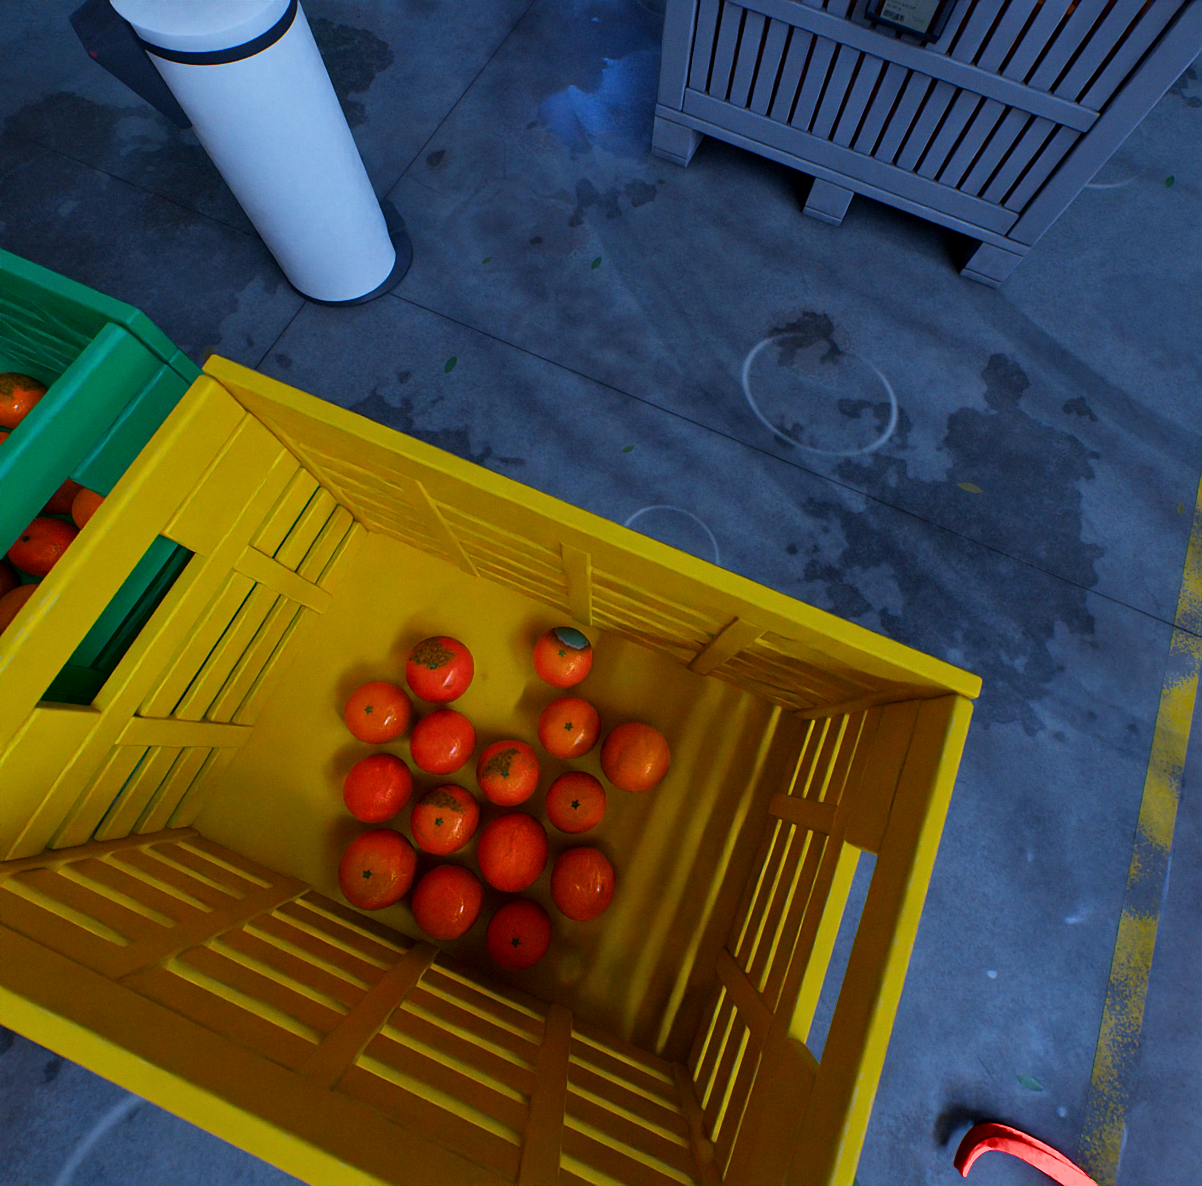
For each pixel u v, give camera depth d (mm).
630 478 1428
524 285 1567
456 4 1847
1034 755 1293
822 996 1144
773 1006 368
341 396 1449
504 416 1457
